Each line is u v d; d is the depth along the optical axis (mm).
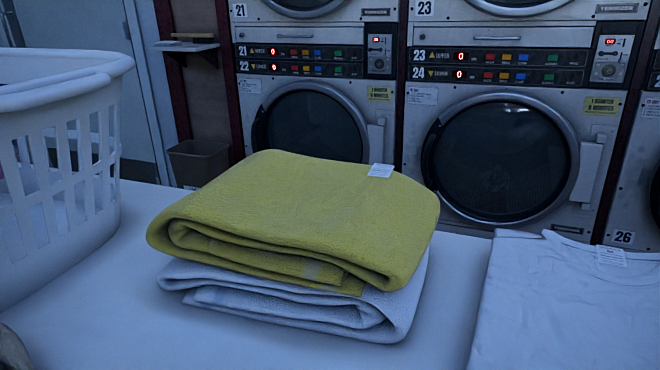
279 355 483
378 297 477
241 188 562
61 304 574
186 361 479
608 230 1848
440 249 663
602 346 420
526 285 501
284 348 492
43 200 570
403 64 1910
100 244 698
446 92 1876
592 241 1901
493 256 556
